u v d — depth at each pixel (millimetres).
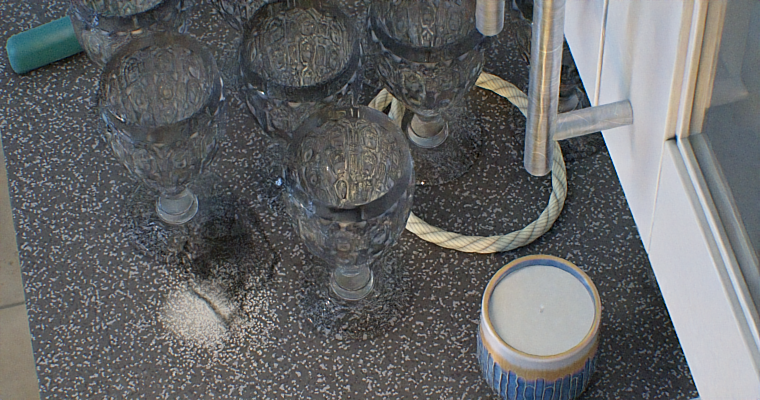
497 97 1586
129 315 1470
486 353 1389
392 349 1450
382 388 1431
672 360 1441
